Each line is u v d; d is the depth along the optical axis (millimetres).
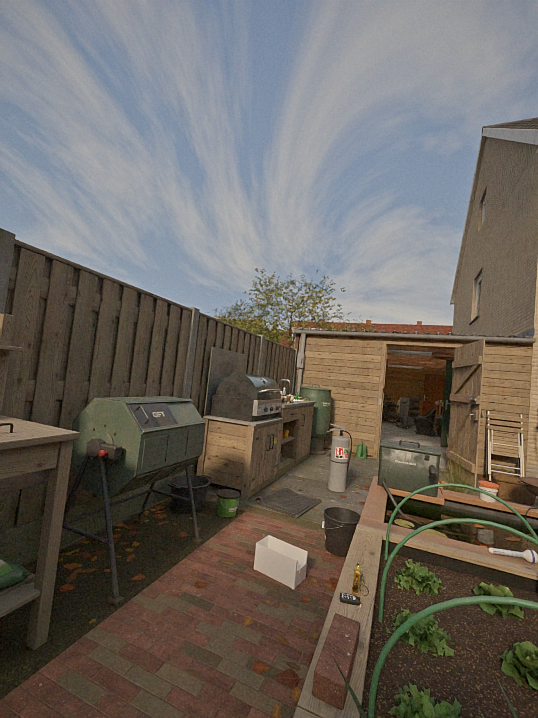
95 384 2301
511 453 4971
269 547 2221
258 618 1679
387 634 969
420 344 5746
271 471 3804
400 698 773
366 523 1641
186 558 2151
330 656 719
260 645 1512
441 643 942
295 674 1376
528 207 5847
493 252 8096
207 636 1532
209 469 3428
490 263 8323
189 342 3246
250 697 1262
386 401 12575
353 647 751
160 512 2786
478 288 10185
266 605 1781
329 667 691
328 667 690
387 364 12601
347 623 824
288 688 1316
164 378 2964
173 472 2230
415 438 8933
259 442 3411
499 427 5099
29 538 1961
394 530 1592
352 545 1337
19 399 1849
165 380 2978
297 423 4739
